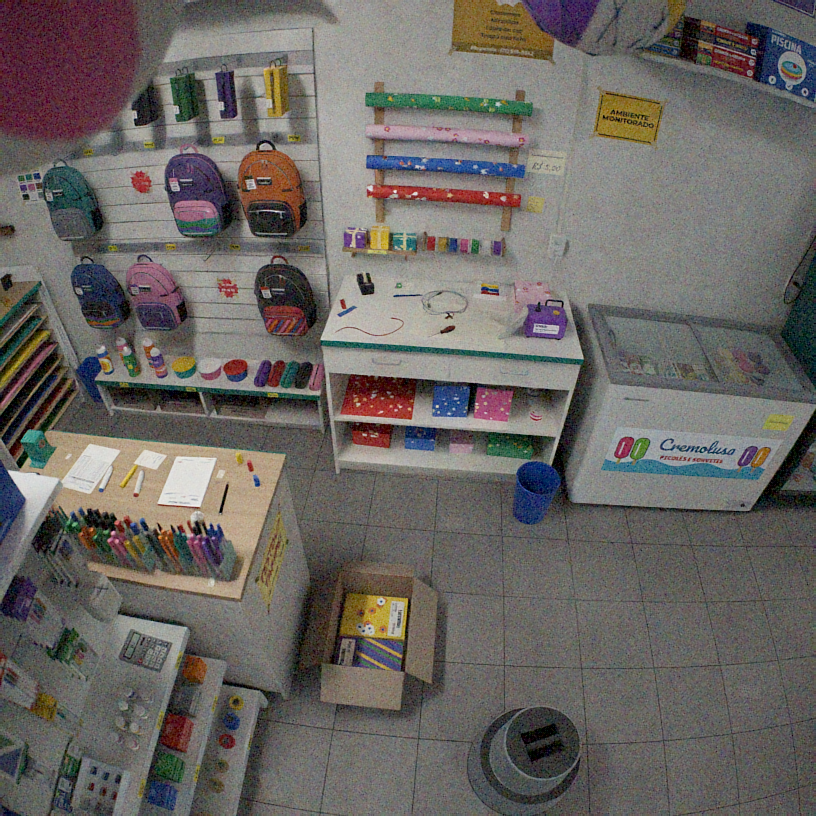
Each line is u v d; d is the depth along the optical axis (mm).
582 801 1755
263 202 2264
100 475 1721
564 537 2679
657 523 2745
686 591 2441
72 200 2278
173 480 1711
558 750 1740
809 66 1565
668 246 2471
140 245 2663
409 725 1994
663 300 2681
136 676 1436
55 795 1089
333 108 2171
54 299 2962
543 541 2660
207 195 2263
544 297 2457
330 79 2081
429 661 2056
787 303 2484
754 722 1924
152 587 1450
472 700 2075
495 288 2674
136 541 1405
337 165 2354
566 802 1757
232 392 2993
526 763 1546
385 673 1929
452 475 2944
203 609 1508
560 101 2069
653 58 1680
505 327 2424
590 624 2327
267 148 2290
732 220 2326
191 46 1956
